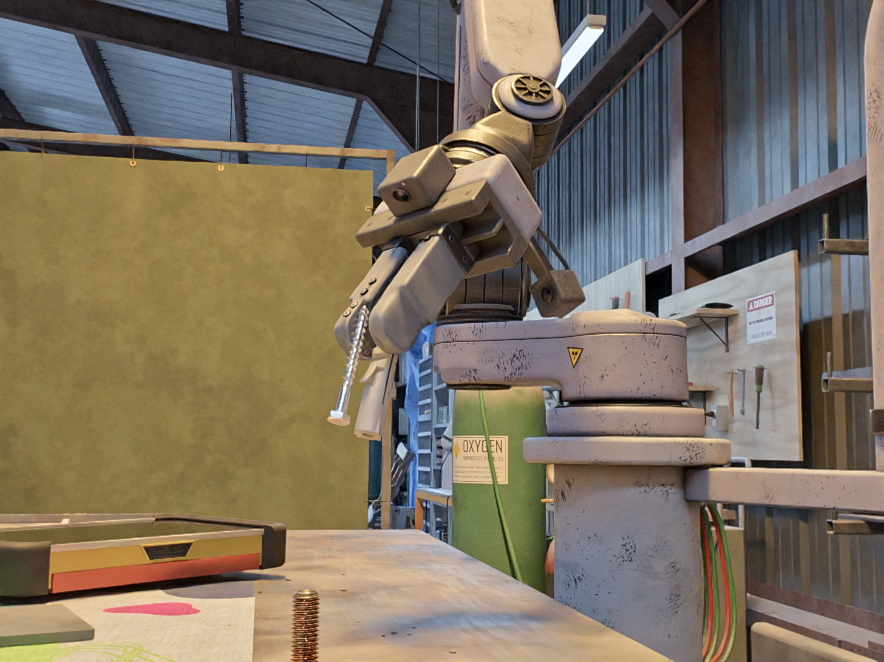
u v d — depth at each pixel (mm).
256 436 3038
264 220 3102
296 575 826
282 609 651
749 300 4435
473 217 633
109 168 3047
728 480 815
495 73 741
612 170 6955
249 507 3019
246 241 3089
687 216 5296
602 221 7132
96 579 693
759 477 791
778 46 4738
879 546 3876
